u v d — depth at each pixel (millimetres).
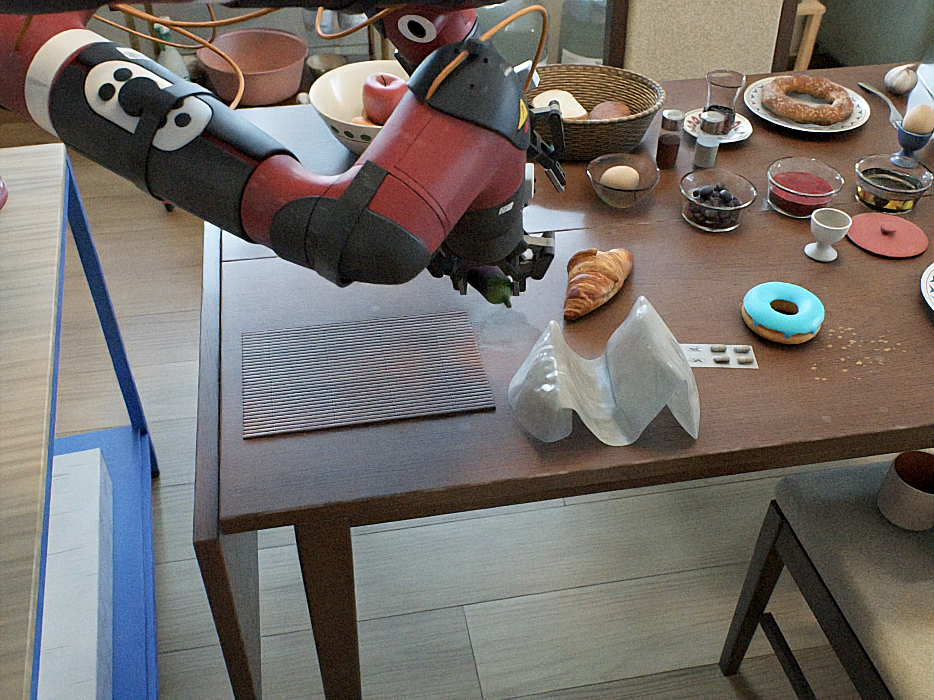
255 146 671
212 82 2652
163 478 1930
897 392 1059
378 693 1584
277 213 655
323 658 1180
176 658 1626
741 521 1879
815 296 1137
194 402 2099
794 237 1291
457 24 889
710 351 1104
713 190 1296
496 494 958
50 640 1369
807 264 1243
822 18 3081
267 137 689
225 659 1055
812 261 1248
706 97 1609
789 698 1596
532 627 1685
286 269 1209
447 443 983
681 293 1189
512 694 1588
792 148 1480
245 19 721
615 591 1747
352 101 1476
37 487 935
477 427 1002
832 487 1319
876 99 1615
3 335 1108
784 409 1034
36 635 838
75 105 706
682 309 1165
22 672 786
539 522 1865
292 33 2746
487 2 776
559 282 1201
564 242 1270
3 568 863
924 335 1136
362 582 1749
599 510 1891
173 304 2362
